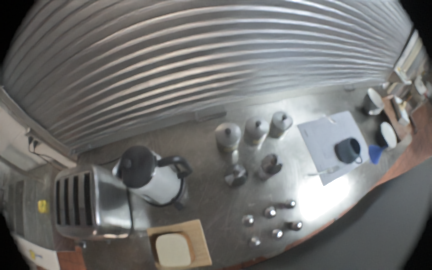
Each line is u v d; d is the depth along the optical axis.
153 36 0.344
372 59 0.574
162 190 0.429
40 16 0.117
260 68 0.547
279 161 0.471
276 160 0.461
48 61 0.240
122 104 0.503
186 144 0.638
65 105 0.392
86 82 0.370
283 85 0.657
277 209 0.512
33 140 0.407
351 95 0.760
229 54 0.471
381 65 0.622
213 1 0.305
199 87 0.561
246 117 0.688
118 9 0.243
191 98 0.596
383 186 0.515
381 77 0.765
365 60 0.583
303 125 0.663
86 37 0.261
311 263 0.339
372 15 0.307
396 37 0.382
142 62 0.407
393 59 0.573
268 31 0.412
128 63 0.386
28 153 0.498
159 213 0.517
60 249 0.441
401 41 0.398
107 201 0.396
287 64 0.545
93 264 0.386
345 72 0.649
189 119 0.681
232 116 0.692
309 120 0.675
